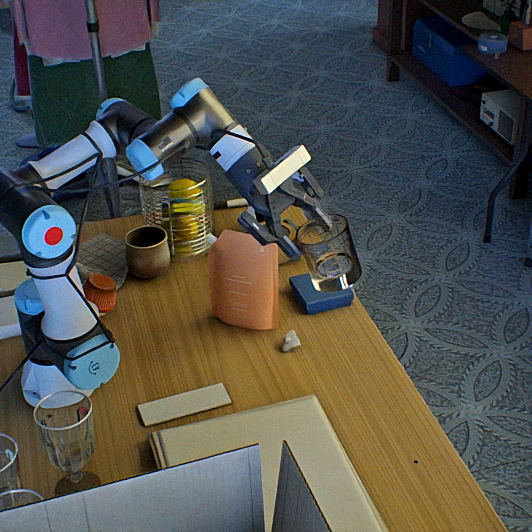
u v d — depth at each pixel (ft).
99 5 9.971
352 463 4.785
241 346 5.624
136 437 4.990
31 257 4.327
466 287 11.036
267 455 4.708
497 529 4.399
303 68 17.052
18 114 15.663
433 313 10.620
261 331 5.744
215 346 5.632
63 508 3.024
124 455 4.879
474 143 14.257
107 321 5.876
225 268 5.603
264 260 5.497
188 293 6.111
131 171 13.295
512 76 10.096
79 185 13.006
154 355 5.575
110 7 10.034
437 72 15.256
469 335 10.260
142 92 11.116
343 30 18.719
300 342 5.641
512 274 11.239
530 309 10.633
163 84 16.595
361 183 13.280
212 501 3.223
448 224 12.262
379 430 4.983
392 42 16.000
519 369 9.752
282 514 3.235
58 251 4.296
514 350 10.019
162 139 4.461
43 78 10.695
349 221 12.398
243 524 3.319
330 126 14.918
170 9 20.158
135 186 13.395
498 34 10.789
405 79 16.476
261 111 15.487
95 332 4.669
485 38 10.690
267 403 5.188
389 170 13.590
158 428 5.043
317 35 18.515
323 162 13.864
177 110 4.538
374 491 4.620
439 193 12.971
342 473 4.590
